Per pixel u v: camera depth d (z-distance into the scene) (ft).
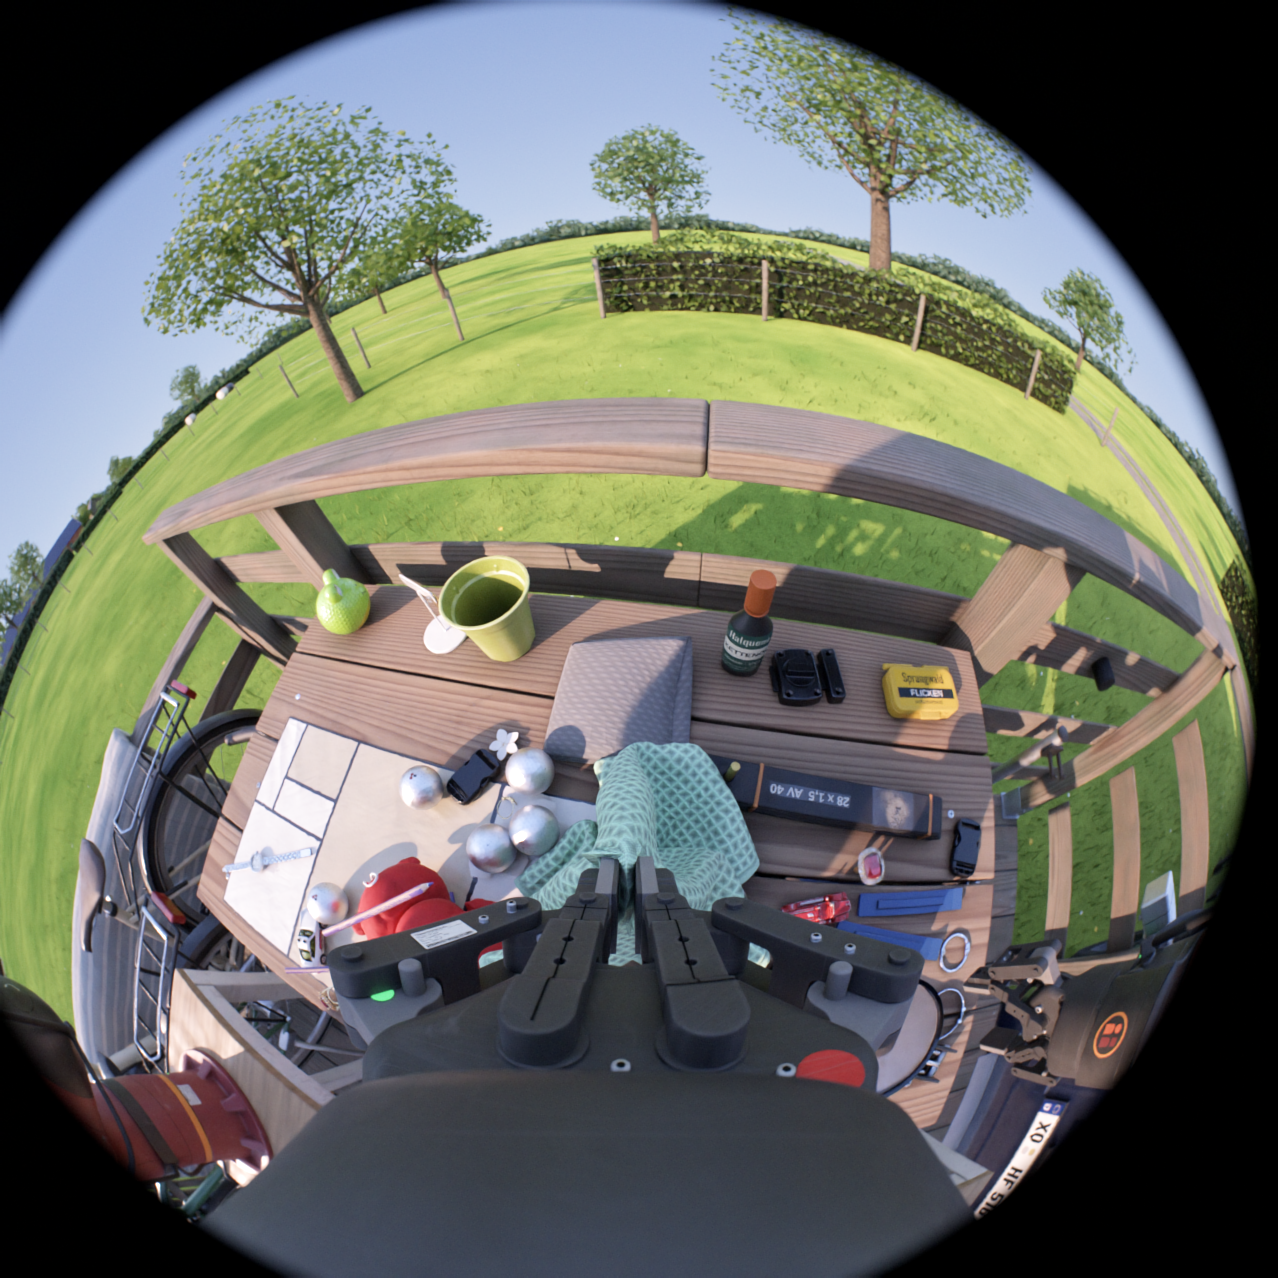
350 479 1.206
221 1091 0.561
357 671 1.560
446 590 1.310
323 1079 1.543
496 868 0.997
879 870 0.808
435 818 1.189
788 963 0.230
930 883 0.886
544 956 0.222
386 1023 0.175
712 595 1.734
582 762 1.206
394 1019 0.180
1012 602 0.935
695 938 0.237
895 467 0.762
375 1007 0.188
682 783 1.014
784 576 1.513
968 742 0.981
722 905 0.312
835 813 0.928
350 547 2.061
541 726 1.301
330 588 1.445
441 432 1.166
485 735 1.316
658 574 1.714
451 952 0.251
